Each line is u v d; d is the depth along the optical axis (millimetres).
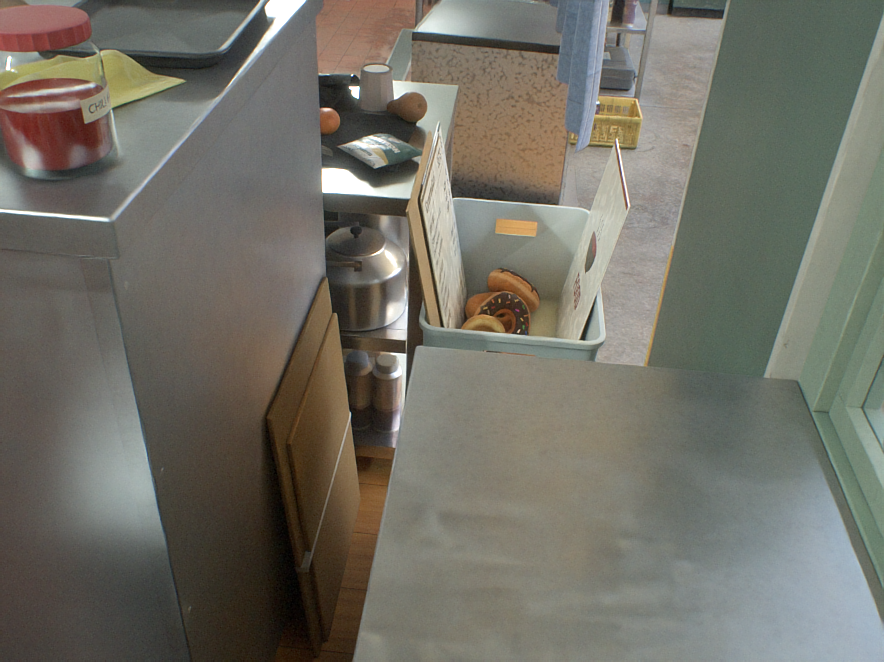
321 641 1636
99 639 1024
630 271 3384
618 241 3586
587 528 518
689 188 985
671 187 4052
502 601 471
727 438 591
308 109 1385
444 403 609
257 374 1214
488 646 447
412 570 486
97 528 908
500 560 494
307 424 1453
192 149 846
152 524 894
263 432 1278
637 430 594
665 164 4274
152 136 821
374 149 1694
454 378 634
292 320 1404
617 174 1233
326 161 1710
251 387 1188
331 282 1748
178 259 867
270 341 1272
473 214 1452
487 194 3325
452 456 565
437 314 1204
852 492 552
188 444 947
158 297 823
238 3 1221
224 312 1035
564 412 607
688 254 960
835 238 583
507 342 1118
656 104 4994
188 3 1210
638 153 4377
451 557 495
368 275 1750
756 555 506
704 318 865
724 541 513
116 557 933
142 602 974
